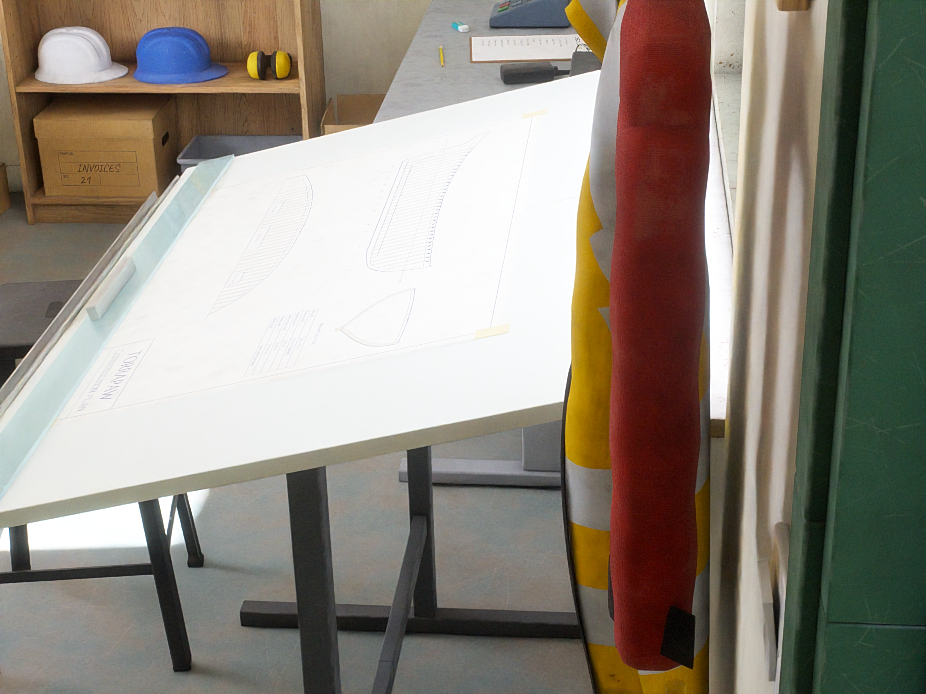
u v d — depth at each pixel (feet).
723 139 7.785
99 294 7.524
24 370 7.399
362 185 8.269
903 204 2.243
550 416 5.517
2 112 17.231
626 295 3.076
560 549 10.937
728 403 5.304
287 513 11.443
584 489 5.053
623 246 3.066
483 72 12.315
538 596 10.446
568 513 5.177
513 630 10.035
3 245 16.171
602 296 4.713
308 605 6.428
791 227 3.349
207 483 5.767
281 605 10.226
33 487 6.021
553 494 11.584
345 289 6.993
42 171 16.459
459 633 10.085
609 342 4.776
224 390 6.354
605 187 4.560
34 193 16.644
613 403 3.245
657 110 3.036
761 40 4.229
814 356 2.485
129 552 11.037
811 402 2.513
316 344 6.523
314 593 6.401
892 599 2.515
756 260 4.255
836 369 2.466
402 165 8.392
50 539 11.211
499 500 11.529
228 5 16.420
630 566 3.351
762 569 3.173
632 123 3.066
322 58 16.562
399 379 6.003
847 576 2.505
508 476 11.617
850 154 2.321
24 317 9.346
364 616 10.105
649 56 3.053
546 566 10.756
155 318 7.316
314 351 6.462
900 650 2.553
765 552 3.805
